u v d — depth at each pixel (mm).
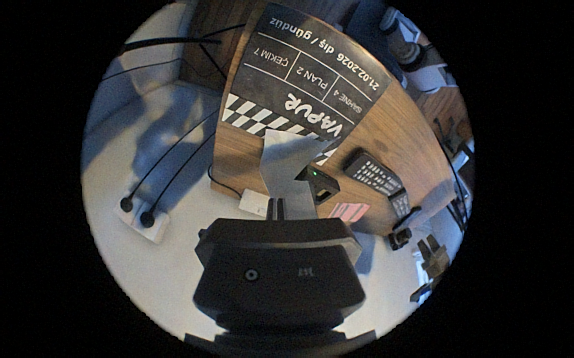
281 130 240
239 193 387
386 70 144
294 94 194
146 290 143
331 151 258
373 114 201
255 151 289
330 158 280
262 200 376
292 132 241
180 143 482
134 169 319
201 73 820
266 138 253
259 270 57
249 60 163
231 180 364
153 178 343
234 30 607
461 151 457
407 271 482
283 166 202
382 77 149
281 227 85
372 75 152
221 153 302
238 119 233
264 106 213
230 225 85
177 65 725
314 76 172
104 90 233
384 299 329
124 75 324
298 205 184
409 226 514
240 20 558
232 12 507
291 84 184
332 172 306
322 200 327
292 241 73
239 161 313
